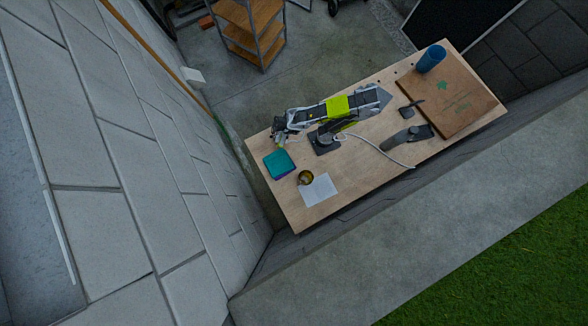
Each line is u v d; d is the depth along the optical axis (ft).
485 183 1.900
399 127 3.371
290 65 6.810
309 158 3.254
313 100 6.547
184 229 1.702
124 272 1.025
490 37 5.319
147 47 2.761
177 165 2.211
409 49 6.961
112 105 1.668
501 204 1.860
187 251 1.585
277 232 5.436
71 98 1.294
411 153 3.279
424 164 3.472
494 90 5.845
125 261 1.061
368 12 7.274
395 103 3.461
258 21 5.303
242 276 2.270
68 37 1.598
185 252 1.556
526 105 3.656
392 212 1.841
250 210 4.320
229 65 6.800
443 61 3.554
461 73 3.506
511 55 5.126
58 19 1.607
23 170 0.916
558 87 3.652
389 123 3.385
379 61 6.858
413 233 1.804
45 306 0.803
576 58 4.228
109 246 1.023
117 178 1.325
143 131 1.910
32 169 0.917
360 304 1.685
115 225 1.117
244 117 6.414
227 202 3.149
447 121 3.320
